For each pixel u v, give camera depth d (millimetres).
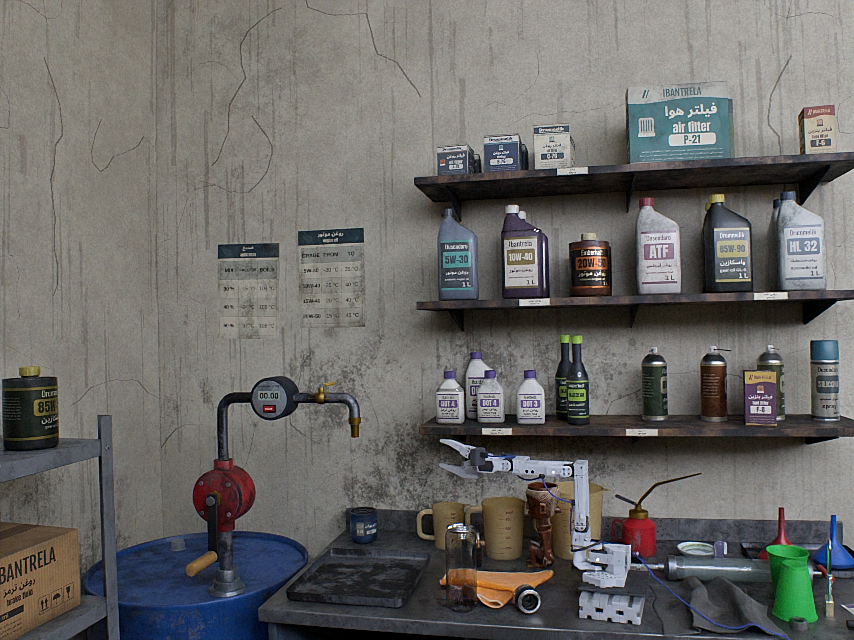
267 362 2069
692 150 1614
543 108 1902
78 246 1796
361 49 2013
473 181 1689
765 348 1779
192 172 2126
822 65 1751
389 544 1825
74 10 1782
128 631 1485
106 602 1373
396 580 1551
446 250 1729
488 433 1673
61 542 1313
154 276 2136
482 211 1936
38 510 1630
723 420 1665
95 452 1361
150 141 2124
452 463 1950
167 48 2148
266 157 2074
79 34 1803
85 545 1789
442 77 1962
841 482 1737
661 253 1622
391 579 1558
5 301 1549
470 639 1343
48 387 1286
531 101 1909
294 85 2056
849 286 1736
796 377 1762
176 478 2132
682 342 1822
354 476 2010
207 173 2115
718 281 1593
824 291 1517
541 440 1899
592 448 1870
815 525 1718
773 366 1657
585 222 1877
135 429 2021
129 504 1981
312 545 2037
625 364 1853
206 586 1622
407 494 1977
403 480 1980
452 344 1952
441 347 1958
